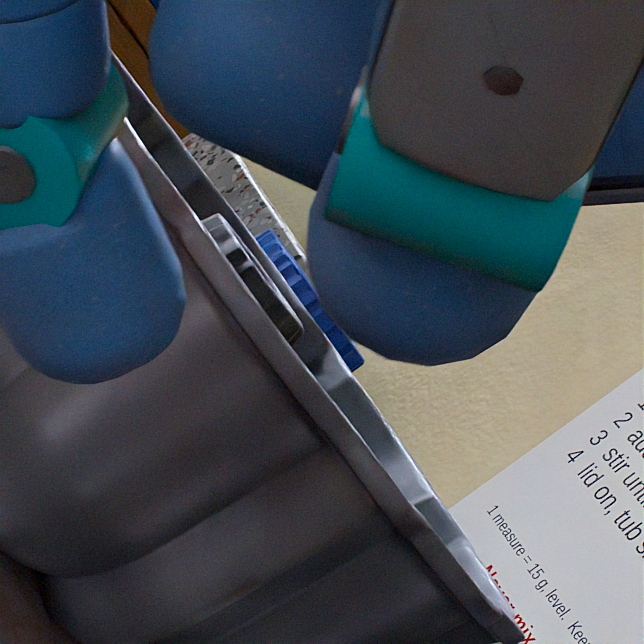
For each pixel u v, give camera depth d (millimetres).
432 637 443
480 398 1011
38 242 142
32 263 143
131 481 388
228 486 394
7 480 394
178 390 382
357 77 127
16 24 130
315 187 134
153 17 1117
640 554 856
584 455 927
